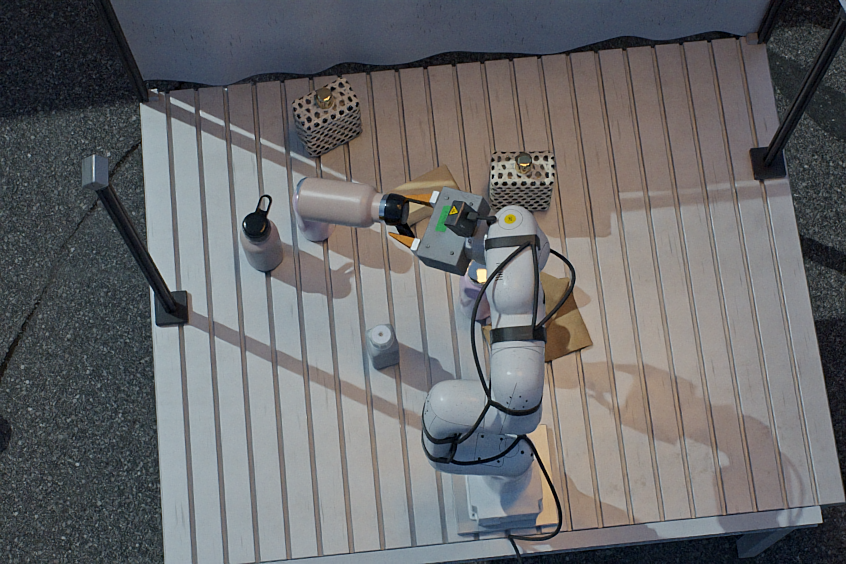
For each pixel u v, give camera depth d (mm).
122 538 3686
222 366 2947
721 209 3032
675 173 3053
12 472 3731
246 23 2903
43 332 3827
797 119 2828
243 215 3031
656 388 2933
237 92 3103
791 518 2868
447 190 2542
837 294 3850
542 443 2889
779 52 4031
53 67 4024
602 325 2969
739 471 2889
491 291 2390
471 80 3109
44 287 3859
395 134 3077
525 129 3080
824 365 3800
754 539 3461
